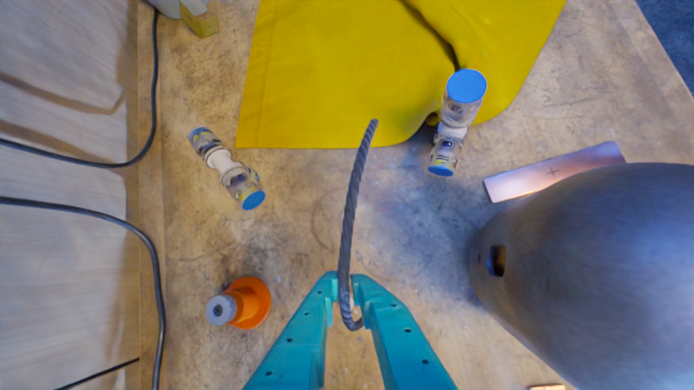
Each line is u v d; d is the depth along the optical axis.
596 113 0.262
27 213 0.274
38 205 0.243
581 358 0.101
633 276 0.088
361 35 0.336
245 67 0.368
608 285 0.092
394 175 0.292
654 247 0.087
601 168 0.122
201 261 0.321
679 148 0.242
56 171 0.307
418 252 0.271
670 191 0.094
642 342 0.086
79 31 0.373
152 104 0.383
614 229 0.096
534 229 0.120
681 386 0.082
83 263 0.310
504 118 0.280
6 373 0.235
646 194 0.097
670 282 0.083
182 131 0.368
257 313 0.286
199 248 0.325
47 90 0.318
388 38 0.326
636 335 0.087
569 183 0.123
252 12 0.386
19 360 0.244
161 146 0.370
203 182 0.343
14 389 0.237
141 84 0.404
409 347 0.073
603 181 0.111
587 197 0.109
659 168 0.105
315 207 0.304
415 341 0.075
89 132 0.352
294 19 0.364
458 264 0.261
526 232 0.124
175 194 0.349
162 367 0.303
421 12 0.299
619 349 0.090
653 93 0.255
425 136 0.294
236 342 0.291
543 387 0.223
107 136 0.374
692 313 0.079
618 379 0.093
